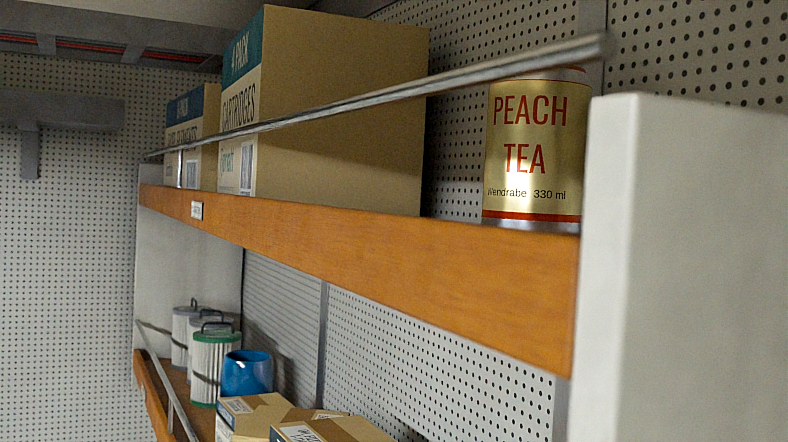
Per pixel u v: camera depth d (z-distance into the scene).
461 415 0.651
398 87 0.303
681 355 0.185
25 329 1.315
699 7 0.417
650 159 0.176
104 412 1.384
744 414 0.197
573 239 0.194
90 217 1.352
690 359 0.186
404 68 0.667
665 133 0.177
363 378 0.864
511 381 0.581
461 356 0.655
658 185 0.177
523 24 0.582
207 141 0.714
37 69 1.298
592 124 0.187
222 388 1.037
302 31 0.629
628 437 0.178
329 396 0.970
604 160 0.182
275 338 1.221
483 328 0.232
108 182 1.363
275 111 0.624
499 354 0.599
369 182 0.661
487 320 0.230
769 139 0.194
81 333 1.358
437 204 0.707
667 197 0.179
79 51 1.026
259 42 0.628
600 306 0.182
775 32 0.371
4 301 1.297
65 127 1.319
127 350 1.396
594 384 0.183
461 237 0.247
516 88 0.433
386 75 0.661
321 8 1.045
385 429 0.801
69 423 1.357
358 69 0.650
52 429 1.345
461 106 0.670
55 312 1.336
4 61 1.274
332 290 0.972
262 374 1.034
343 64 0.645
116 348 1.386
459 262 0.247
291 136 0.631
